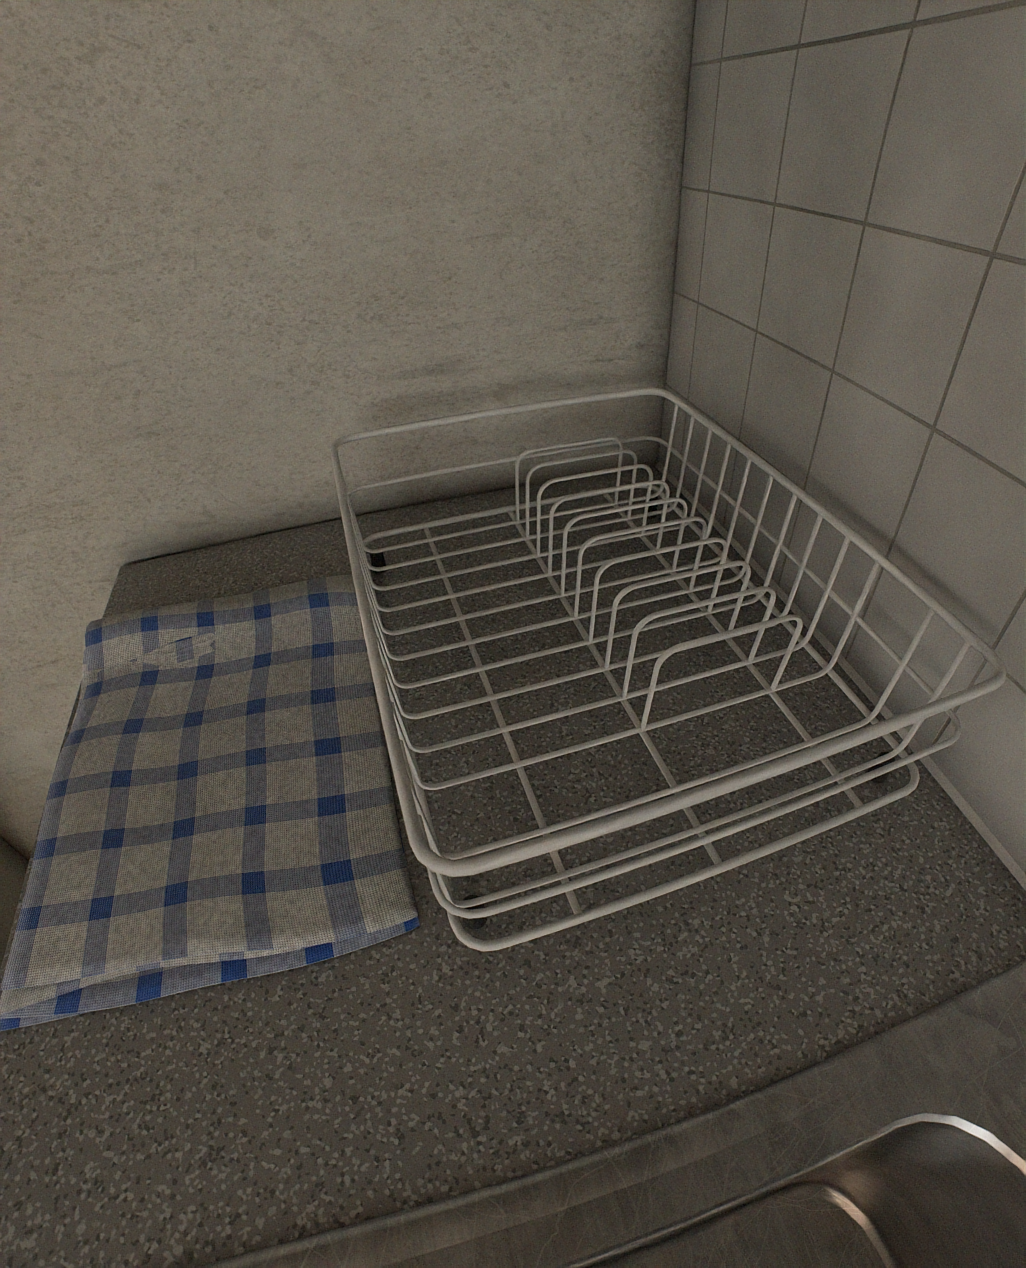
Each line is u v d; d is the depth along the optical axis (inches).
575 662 19.22
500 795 15.81
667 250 22.32
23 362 18.59
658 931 13.03
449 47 16.29
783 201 15.88
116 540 23.90
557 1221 9.11
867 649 17.48
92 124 15.16
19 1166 9.67
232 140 16.44
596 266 22.14
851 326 14.95
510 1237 8.96
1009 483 11.72
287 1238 9.01
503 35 16.40
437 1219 9.13
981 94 9.95
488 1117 10.45
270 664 19.30
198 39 14.64
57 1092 10.57
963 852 13.77
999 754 13.34
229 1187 9.54
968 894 12.97
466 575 22.68
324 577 22.06
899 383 13.96
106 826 14.90
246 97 15.82
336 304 20.69
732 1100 10.42
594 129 18.84
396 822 15.16
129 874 13.93
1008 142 9.76
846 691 16.66
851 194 13.54
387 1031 11.66
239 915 13.18
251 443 23.12
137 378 20.22
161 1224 9.11
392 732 11.08
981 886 13.08
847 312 14.94
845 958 12.23
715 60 16.60
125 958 12.35
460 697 18.33
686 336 23.18
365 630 13.17
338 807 15.38
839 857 14.00
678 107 18.88
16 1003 11.61
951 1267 10.94
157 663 19.22
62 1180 9.53
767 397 19.36
